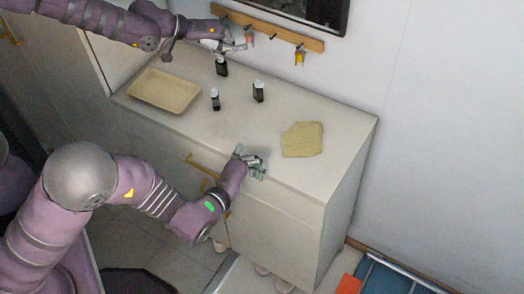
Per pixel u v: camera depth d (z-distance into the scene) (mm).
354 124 1378
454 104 1207
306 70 1417
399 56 1190
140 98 1446
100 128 1740
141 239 2171
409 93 1263
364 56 1253
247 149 1338
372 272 1888
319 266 1637
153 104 1431
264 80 1508
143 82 1520
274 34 1346
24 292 730
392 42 1170
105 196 638
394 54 1194
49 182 606
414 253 1863
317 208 1269
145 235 2183
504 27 983
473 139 1259
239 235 1774
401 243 1861
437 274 1885
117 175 657
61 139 2125
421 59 1160
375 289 1844
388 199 1685
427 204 1581
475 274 1734
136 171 706
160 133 1475
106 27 982
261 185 1354
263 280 2024
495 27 994
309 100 1446
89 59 1363
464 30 1040
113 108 1537
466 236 1593
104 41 1373
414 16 1083
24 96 1960
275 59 1459
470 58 1083
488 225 1487
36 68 1648
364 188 1717
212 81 1515
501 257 1572
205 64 1567
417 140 1379
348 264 2053
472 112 1194
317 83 1433
